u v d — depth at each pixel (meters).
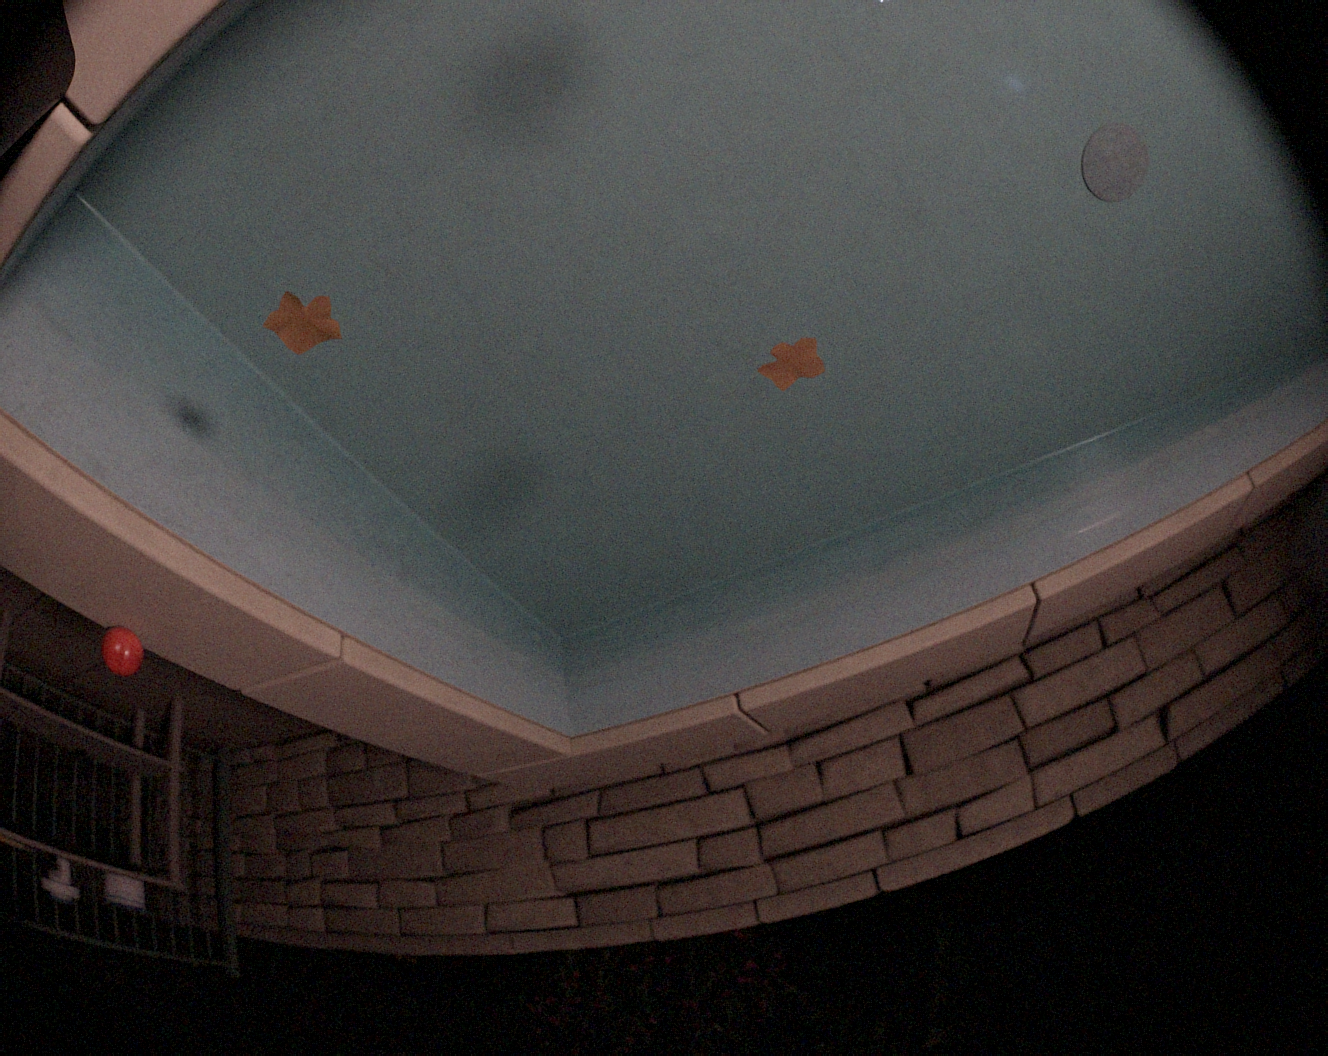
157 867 2.647
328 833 2.326
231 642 0.770
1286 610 1.261
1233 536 1.463
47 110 0.216
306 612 0.807
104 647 0.666
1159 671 1.438
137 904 1.625
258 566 0.752
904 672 1.242
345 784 2.407
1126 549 1.034
